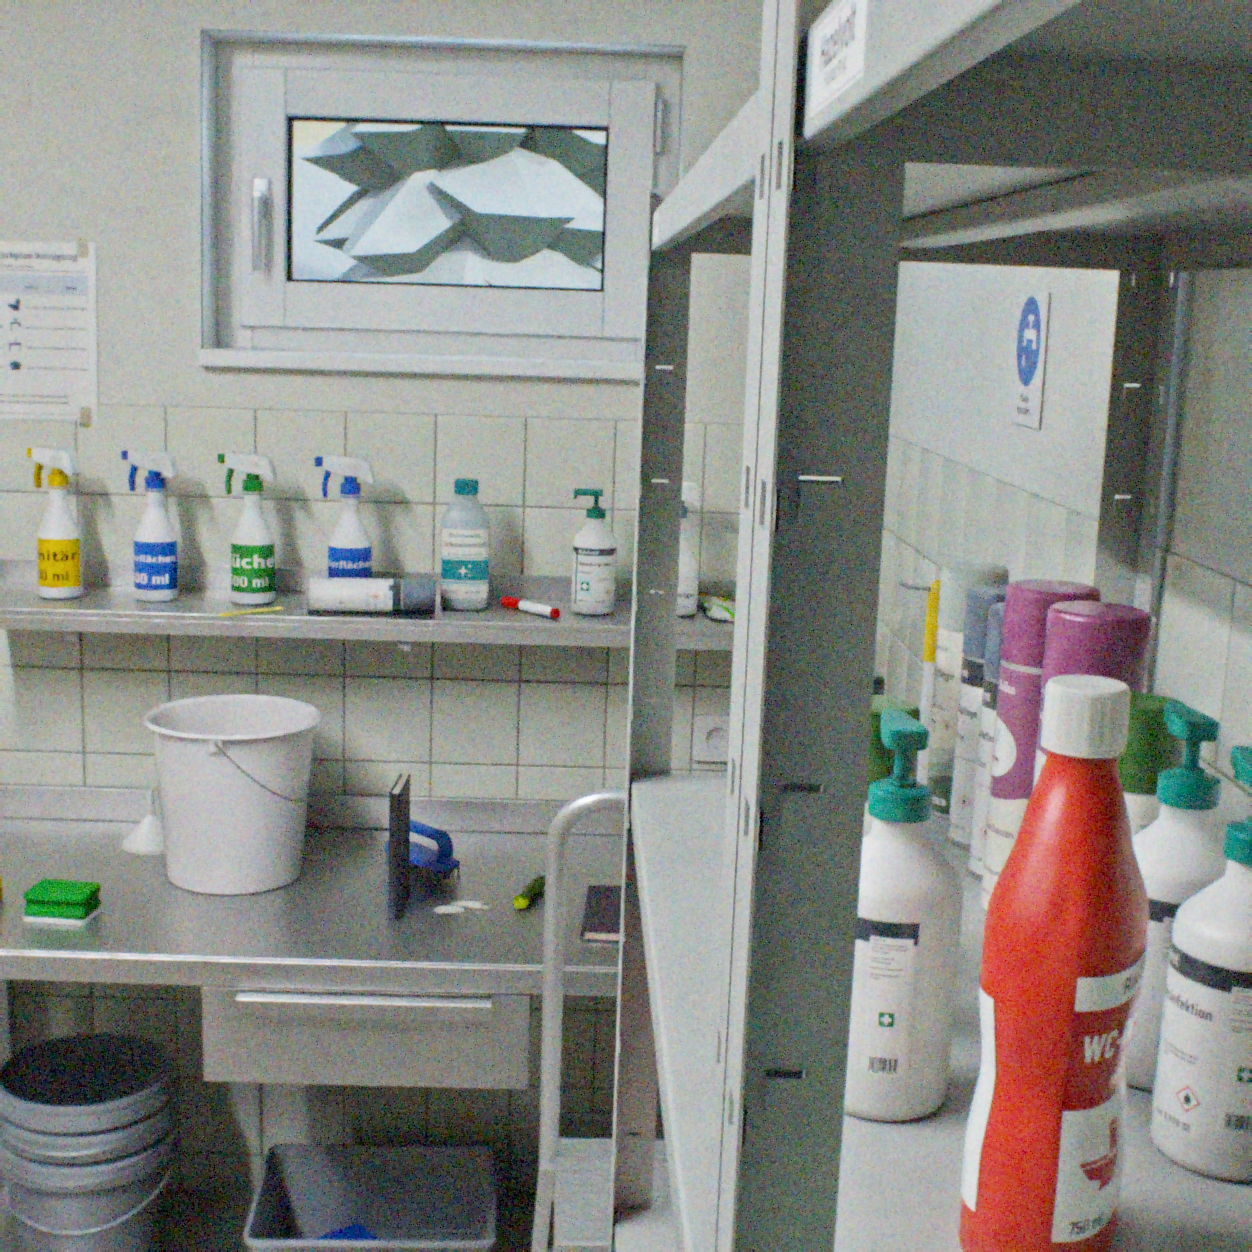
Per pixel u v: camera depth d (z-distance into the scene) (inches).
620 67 113.07
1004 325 80.04
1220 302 52.97
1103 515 58.19
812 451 20.25
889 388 20.13
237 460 107.26
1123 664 40.61
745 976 19.90
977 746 51.51
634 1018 61.22
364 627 104.96
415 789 116.86
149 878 104.97
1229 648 51.41
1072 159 19.52
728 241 55.97
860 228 19.77
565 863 74.02
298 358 109.96
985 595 50.76
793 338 19.99
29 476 112.10
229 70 112.43
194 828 101.61
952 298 91.34
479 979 93.59
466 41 109.42
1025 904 27.37
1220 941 31.42
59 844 110.69
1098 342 65.46
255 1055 94.36
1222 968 31.38
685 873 48.99
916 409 100.25
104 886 103.22
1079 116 19.43
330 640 114.73
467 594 108.45
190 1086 120.60
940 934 33.51
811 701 20.83
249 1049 94.29
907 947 33.29
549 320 115.35
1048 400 72.25
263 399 111.62
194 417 111.67
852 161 19.50
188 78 107.63
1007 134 19.45
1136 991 27.99
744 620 21.25
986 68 19.31
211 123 111.47
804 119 18.08
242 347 115.91
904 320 104.63
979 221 43.05
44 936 94.81
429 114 112.57
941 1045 34.18
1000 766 45.44
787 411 20.15
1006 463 79.03
